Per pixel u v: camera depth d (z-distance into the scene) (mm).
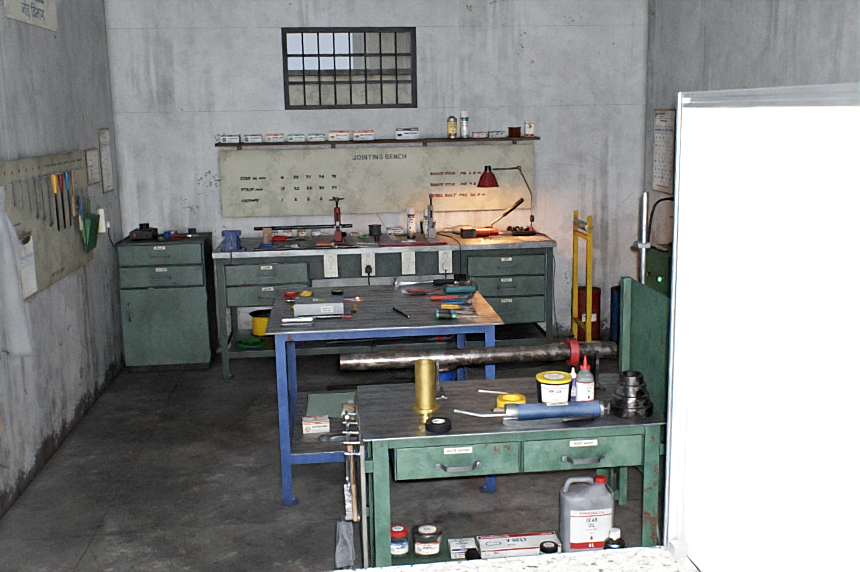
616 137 7163
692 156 1777
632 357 3416
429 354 3235
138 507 4318
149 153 6777
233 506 4312
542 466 2963
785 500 1496
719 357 1722
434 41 6869
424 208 7057
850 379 1295
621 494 3543
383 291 5027
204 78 6726
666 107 6714
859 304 1267
